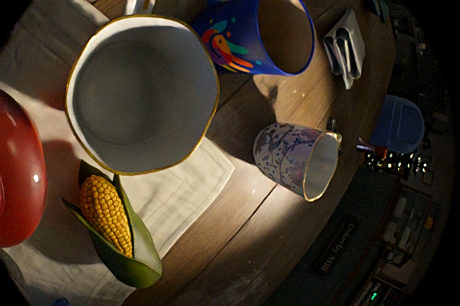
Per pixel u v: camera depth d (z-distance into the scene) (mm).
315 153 292
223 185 288
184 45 124
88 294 207
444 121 2634
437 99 2701
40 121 142
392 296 1877
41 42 119
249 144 297
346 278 1305
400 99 1195
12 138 75
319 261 1549
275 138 258
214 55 185
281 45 201
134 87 181
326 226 1742
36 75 127
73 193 178
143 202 228
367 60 516
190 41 116
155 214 240
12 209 77
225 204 303
